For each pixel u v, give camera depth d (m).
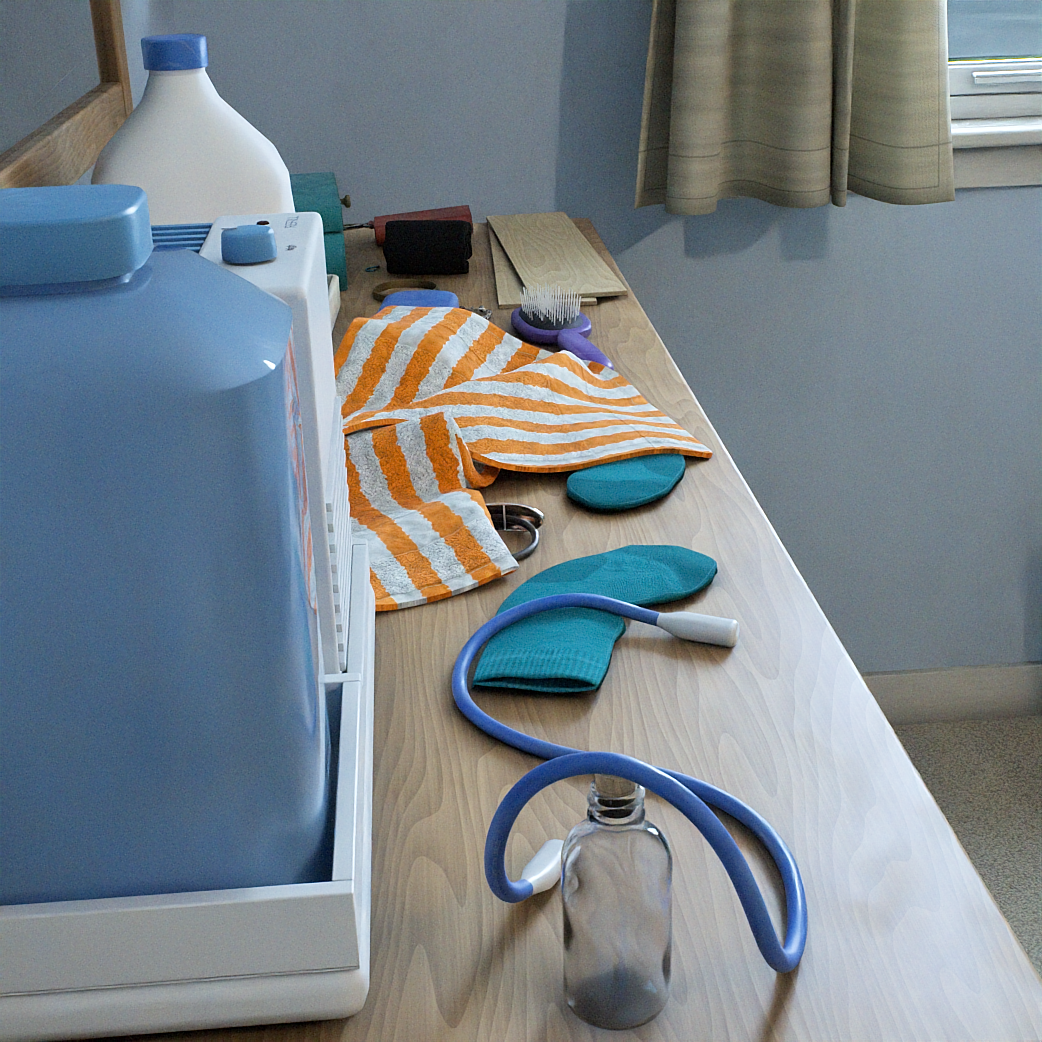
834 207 2.034
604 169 1.990
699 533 0.956
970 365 2.137
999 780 2.194
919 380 2.140
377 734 0.743
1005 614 2.298
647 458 1.053
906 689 2.319
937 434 2.174
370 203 1.983
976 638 2.310
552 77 1.940
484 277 1.581
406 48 1.912
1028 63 2.053
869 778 0.695
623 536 0.955
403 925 0.607
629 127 1.972
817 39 1.790
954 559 2.255
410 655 0.818
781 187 1.877
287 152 1.950
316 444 0.642
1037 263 2.087
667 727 0.741
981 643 2.314
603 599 0.833
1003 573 2.270
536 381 1.141
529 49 1.924
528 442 1.064
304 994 0.540
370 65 1.916
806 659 0.800
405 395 1.187
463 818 0.675
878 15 1.834
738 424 2.144
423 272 1.595
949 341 2.121
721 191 1.940
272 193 1.045
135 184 1.015
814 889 0.621
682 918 0.606
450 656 0.815
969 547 2.249
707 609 0.858
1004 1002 0.556
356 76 1.920
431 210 1.746
